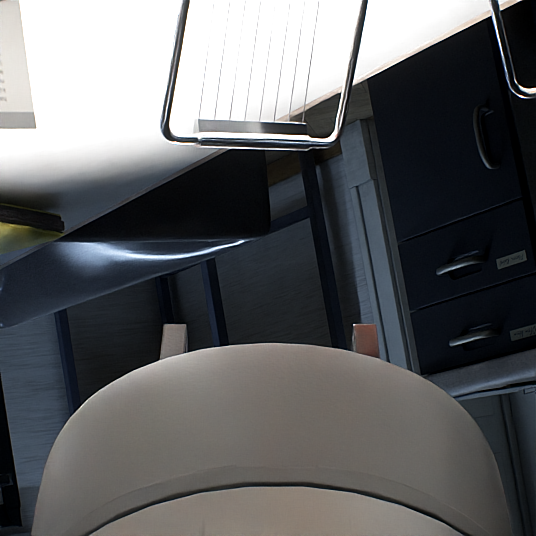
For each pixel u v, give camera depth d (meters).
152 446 0.222
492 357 2.919
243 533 0.182
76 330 5.463
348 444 0.219
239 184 2.137
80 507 0.218
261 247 5.210
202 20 0.714
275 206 5.132
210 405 0.227
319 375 0.233
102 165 0.969
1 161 0.913
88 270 2.340
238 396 0.228
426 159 3.028
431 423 0.232
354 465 0.215
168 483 0.194
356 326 0.273
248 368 0.235
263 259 5.204
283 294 5.119
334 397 0.229
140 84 0.803
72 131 0.873
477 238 2.919
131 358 5.563
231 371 0.234
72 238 1.940
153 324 5.646
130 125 0.883
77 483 0.224
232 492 0.189
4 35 0.614
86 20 0.683
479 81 2.891
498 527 0.222
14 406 5.261
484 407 4.713
